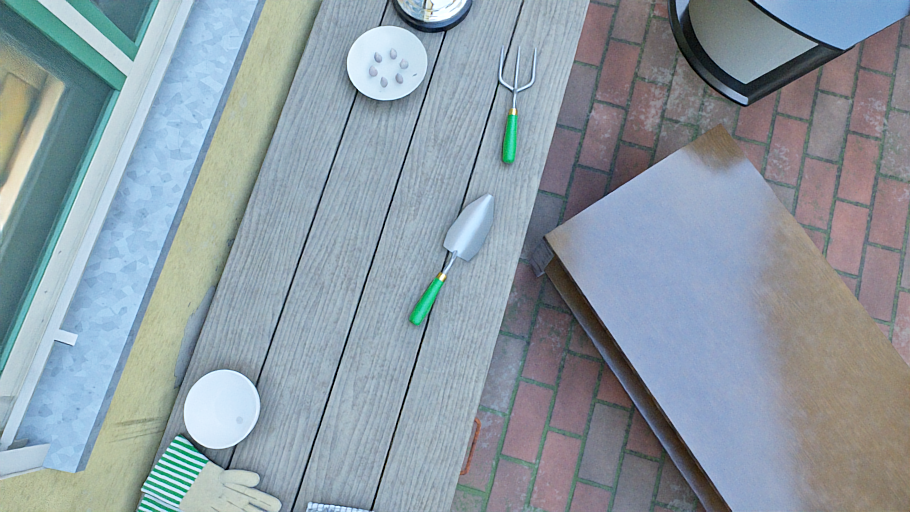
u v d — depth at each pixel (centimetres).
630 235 156.2
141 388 105.8
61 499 91.8
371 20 127.5
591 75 212.6
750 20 183.8
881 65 211.8
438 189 120.1
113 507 107.6
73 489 94.2
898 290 196.6
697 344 150.6
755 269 154.0
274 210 119.8
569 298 181.4
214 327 115.5
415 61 123.8
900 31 214.2
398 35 123.5
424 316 112.7
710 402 147.9
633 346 150.8
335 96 124.3
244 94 113.0
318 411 112.2
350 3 128.3
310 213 119.6
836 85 210.6
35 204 76.3
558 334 195.5
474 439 129.6
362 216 119.3
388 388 112.8
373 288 116.5
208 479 107.7
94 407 89.0
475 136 122.2
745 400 147.9
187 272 110.4
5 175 70.6
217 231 117.5
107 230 91.4
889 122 207.7
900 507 142.7
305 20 130.5
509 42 126.2
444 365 113.5
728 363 149.6
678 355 150.2
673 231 156.2
